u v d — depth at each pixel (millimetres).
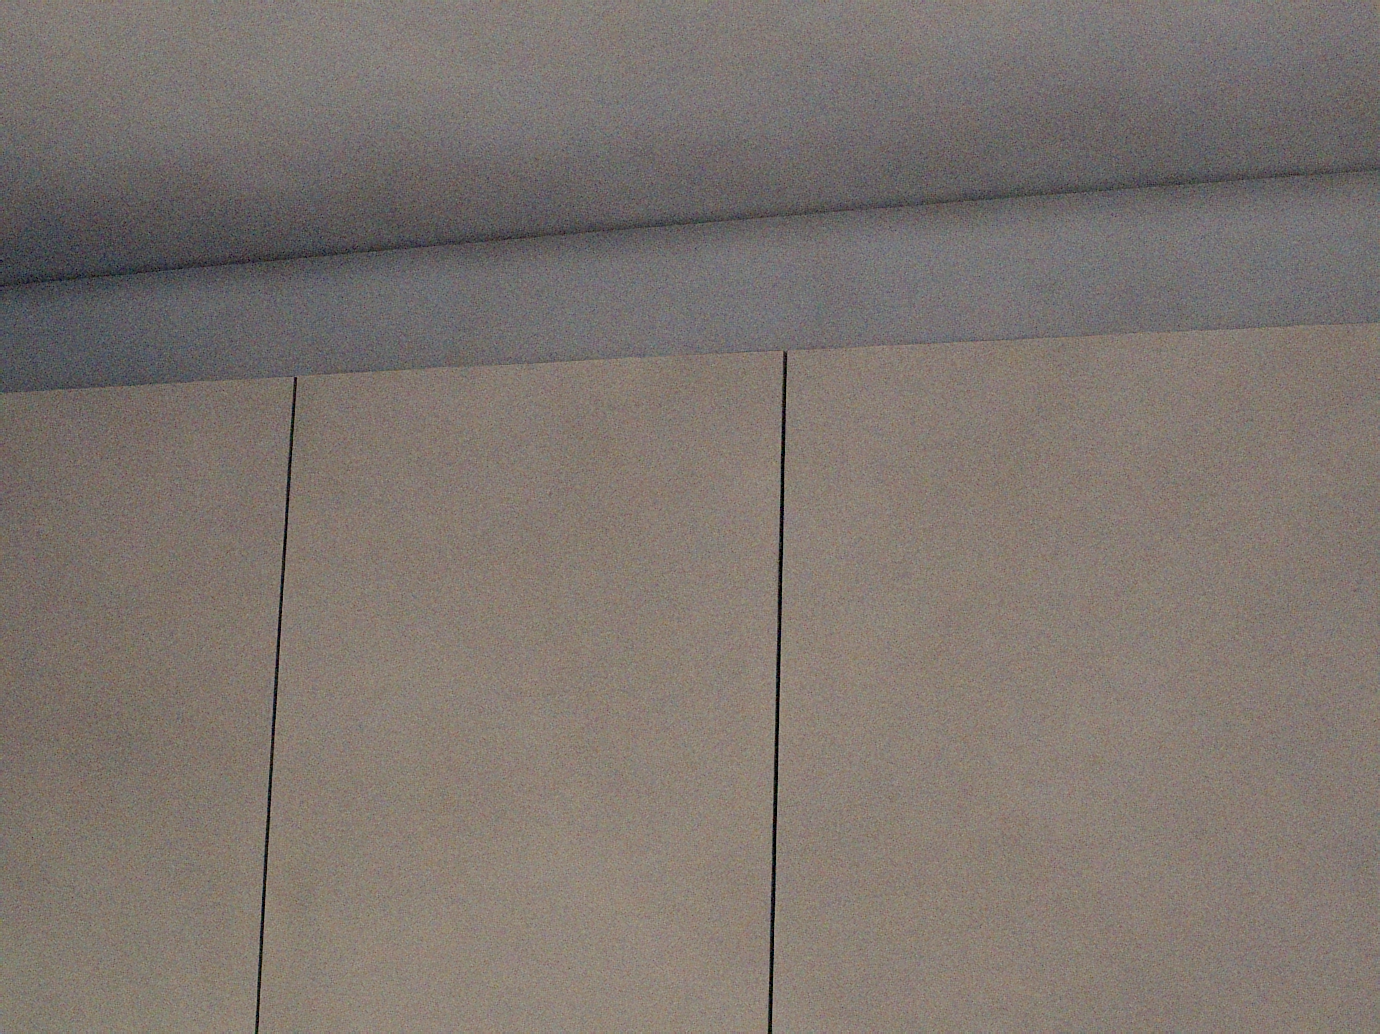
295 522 1322
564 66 1229
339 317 1799
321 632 1297
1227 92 1235
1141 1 1077
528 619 1228
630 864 1169
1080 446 1089
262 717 1307
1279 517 1034
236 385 1364
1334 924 988
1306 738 1009
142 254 1831
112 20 1157
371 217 1658
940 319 1536
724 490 1183
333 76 1262
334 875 1261
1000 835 1073
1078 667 1069
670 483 1200
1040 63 1193
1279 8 1078
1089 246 1492
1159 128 1322
